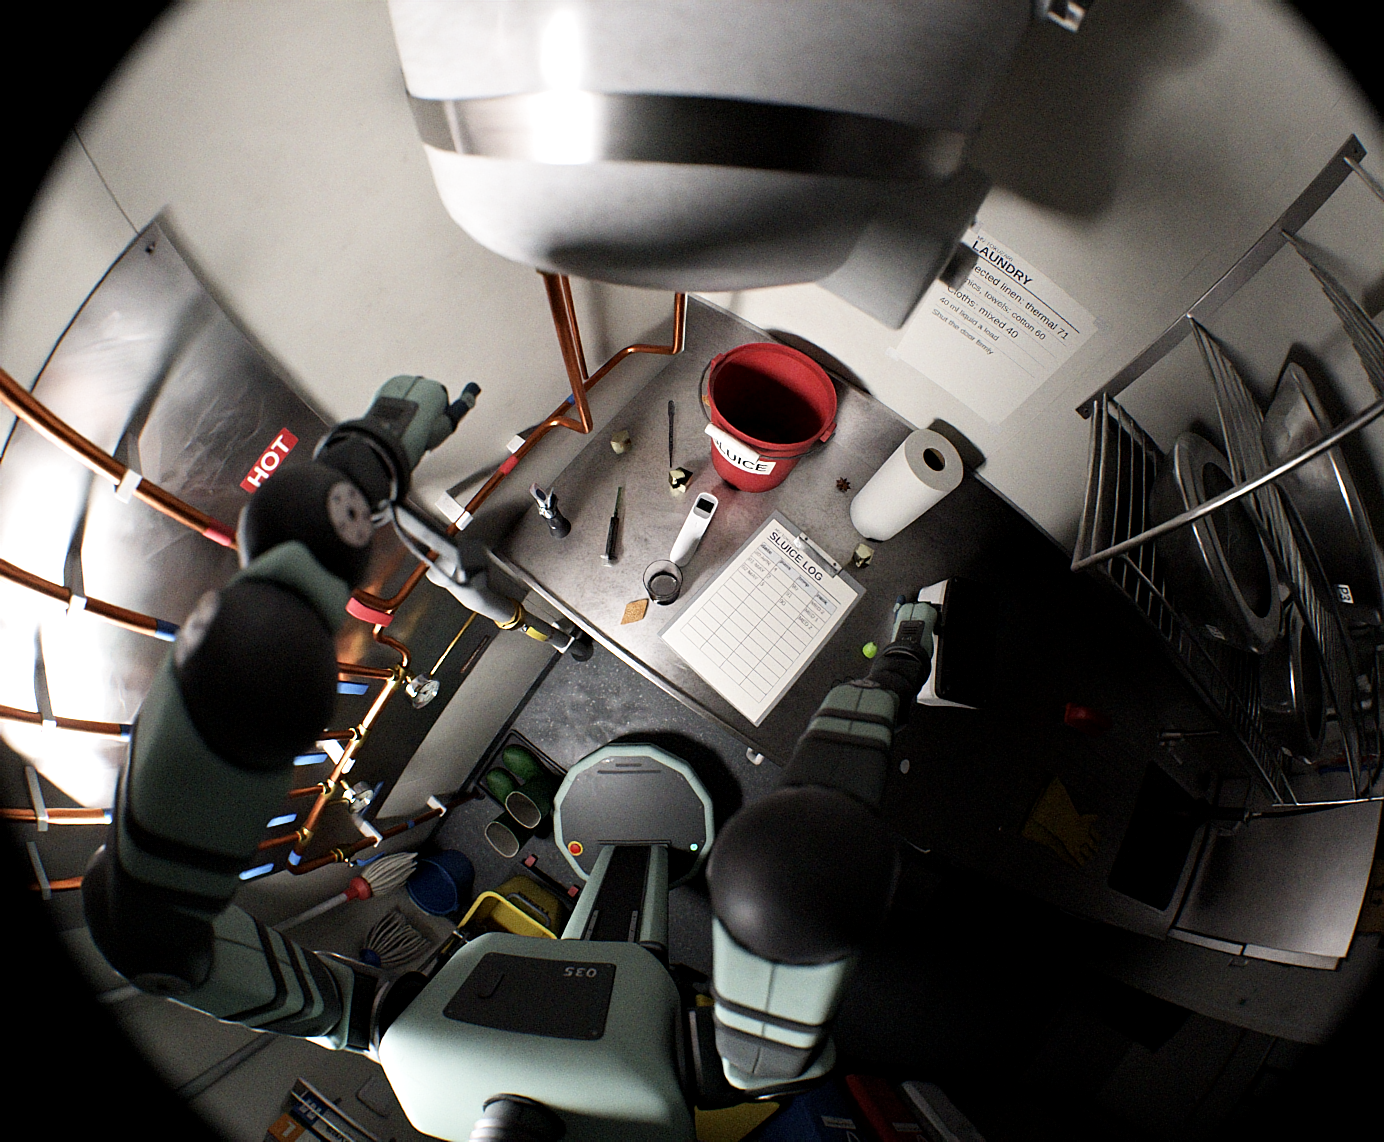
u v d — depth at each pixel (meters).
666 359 0.901
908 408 0.708
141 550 0.136
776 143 0.120
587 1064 0.166
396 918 0.772
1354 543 0.107
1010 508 0.710
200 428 0.166
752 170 0.132
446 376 0.417
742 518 0.798
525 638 1.115
